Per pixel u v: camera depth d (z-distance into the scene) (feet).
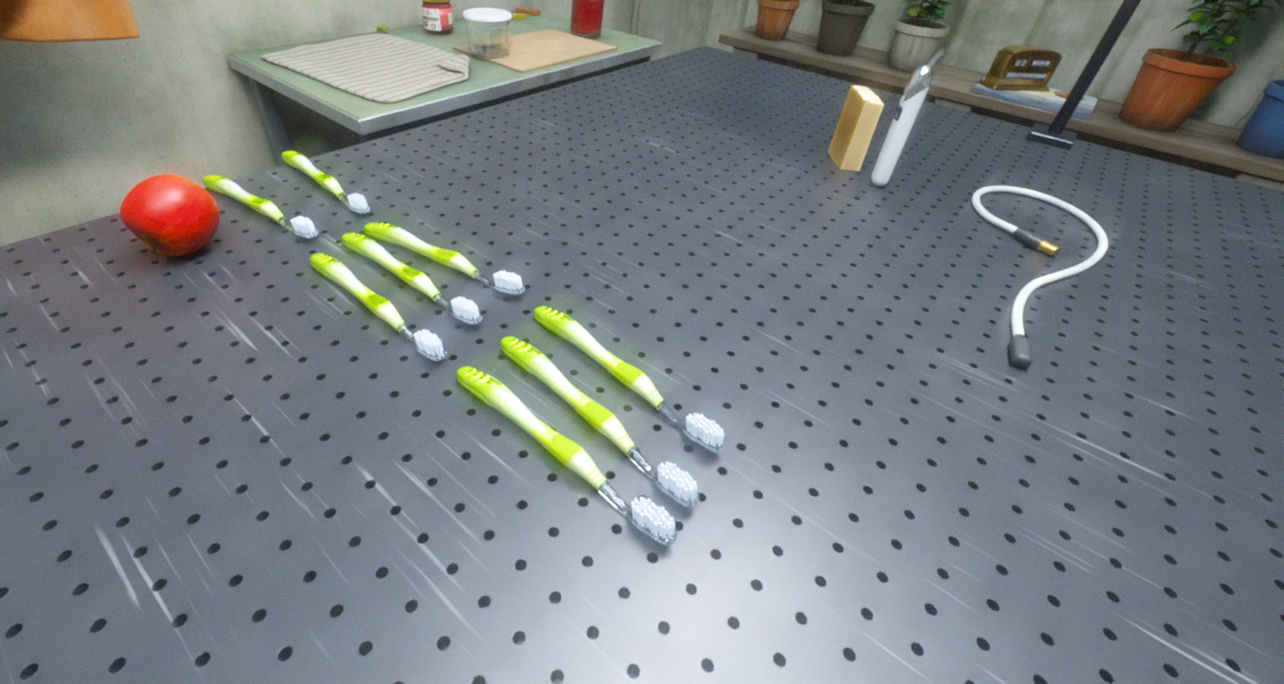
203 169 3.657
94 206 3.303
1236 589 1.013
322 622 0.872
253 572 0.925
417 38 3.999
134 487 1.030
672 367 1.372
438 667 0.834
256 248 1.655
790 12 6.217
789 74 3.525
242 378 1.255
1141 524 1.107
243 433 1.139
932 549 1.036
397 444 1.142
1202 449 1.273
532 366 1.274
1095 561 1.038
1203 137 4.631
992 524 1.086
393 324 1.384
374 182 2.029
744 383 1.345
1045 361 1.482
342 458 1.108
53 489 1.017
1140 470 1.214
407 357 1.347
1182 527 1.108
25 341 1.301
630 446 1.136
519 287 1.511
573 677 0.836
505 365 1.340
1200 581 1.021
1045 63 5.264
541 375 1.261
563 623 0.894
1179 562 1.048
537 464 1.126
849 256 1.838
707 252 1.800
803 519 1.068
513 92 3.442
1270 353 1.572
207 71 3.436
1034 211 2.195
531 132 2.503
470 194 2.005
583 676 0.837
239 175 3.843
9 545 0.934
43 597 0.875
